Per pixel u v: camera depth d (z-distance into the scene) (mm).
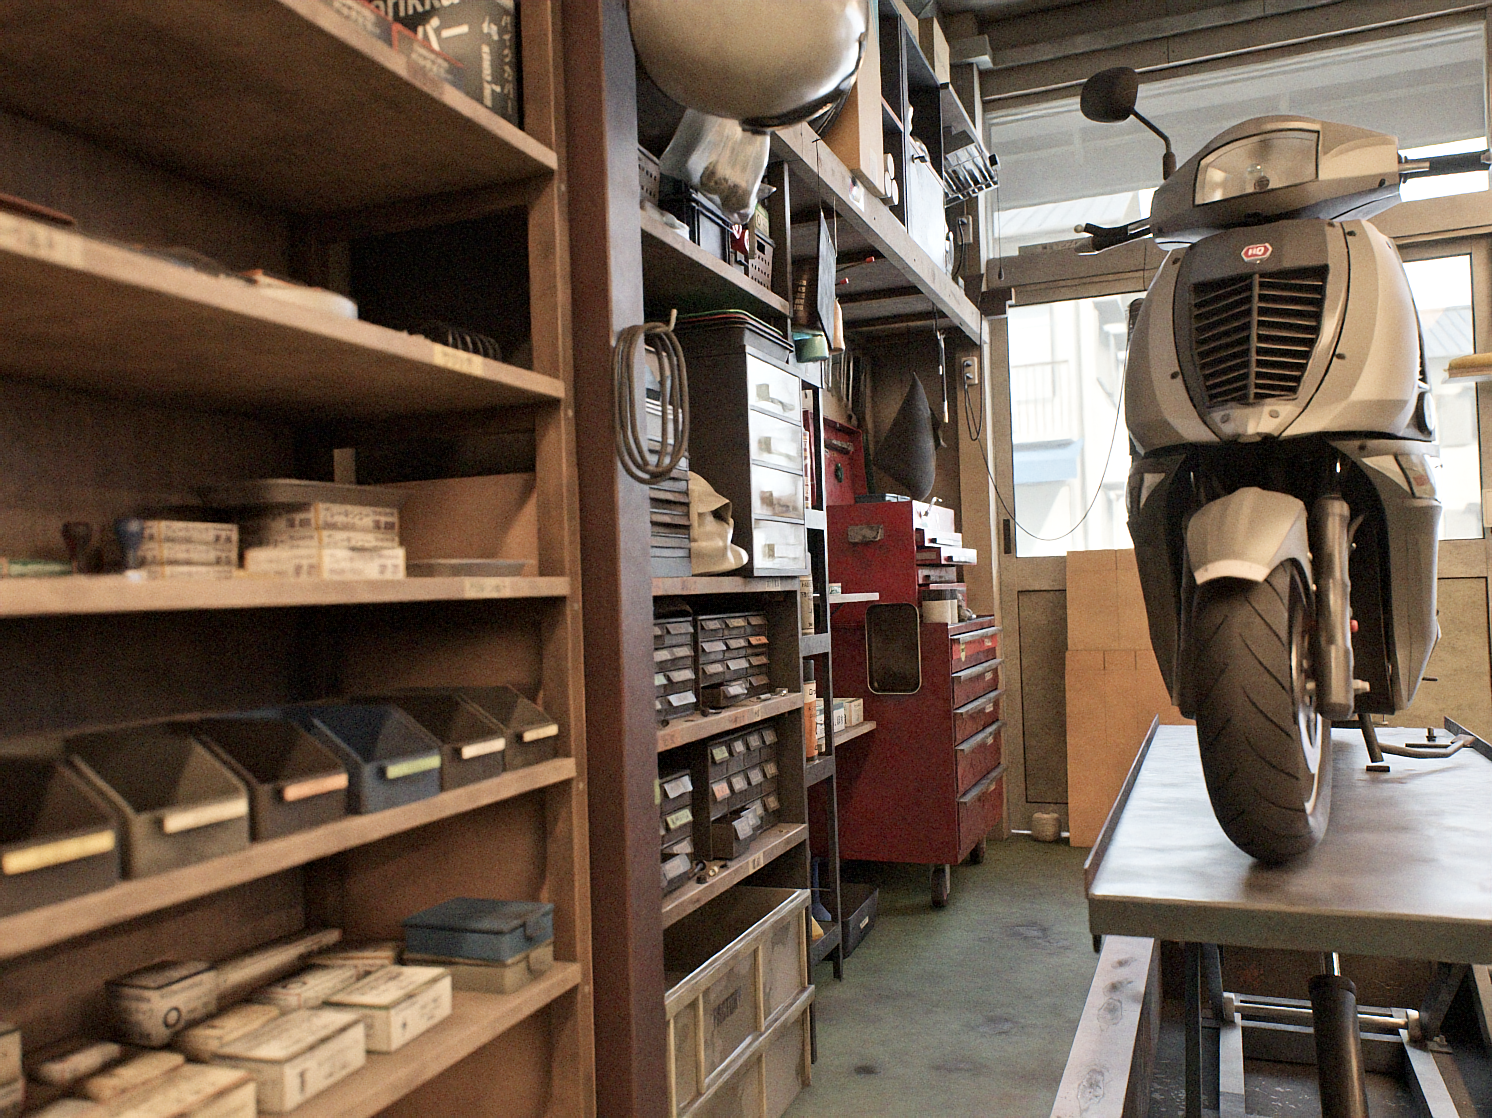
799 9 1342
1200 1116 2032
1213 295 1749
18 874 759
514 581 1287
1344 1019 2147
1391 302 1674
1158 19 3861
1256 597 1459
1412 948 1343
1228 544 1466
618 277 1462
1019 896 3230
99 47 1074
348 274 1681
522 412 1428
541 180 1420
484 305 1597
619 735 1429
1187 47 3860
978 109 4045
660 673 1740
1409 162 1928
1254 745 1426
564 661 1400
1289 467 1873
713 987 1710
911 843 3110
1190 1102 2057
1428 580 1745
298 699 1539
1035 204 5016
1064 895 3226
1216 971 2428
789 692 2169
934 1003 2431
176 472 1376
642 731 1470
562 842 1398
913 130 3408
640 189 1750
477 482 1482
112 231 1312
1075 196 4956
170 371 1168
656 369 1764
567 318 1426
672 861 1686
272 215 1534
